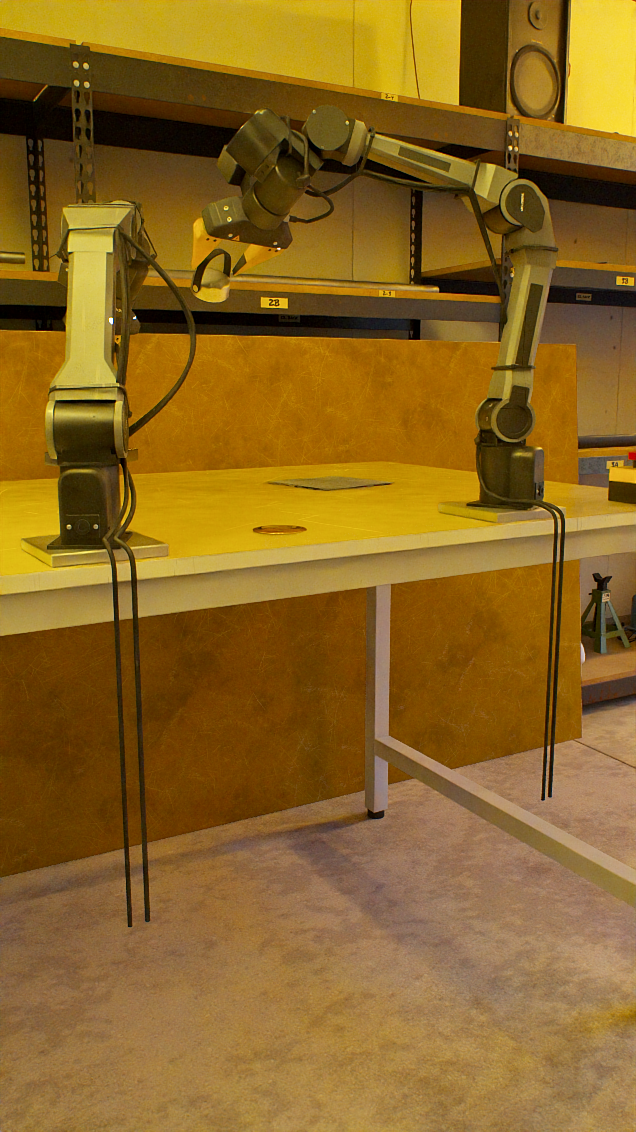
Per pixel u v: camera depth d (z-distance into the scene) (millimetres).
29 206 2467
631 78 3438
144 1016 1641
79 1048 1560
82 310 1034
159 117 2555
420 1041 1577
